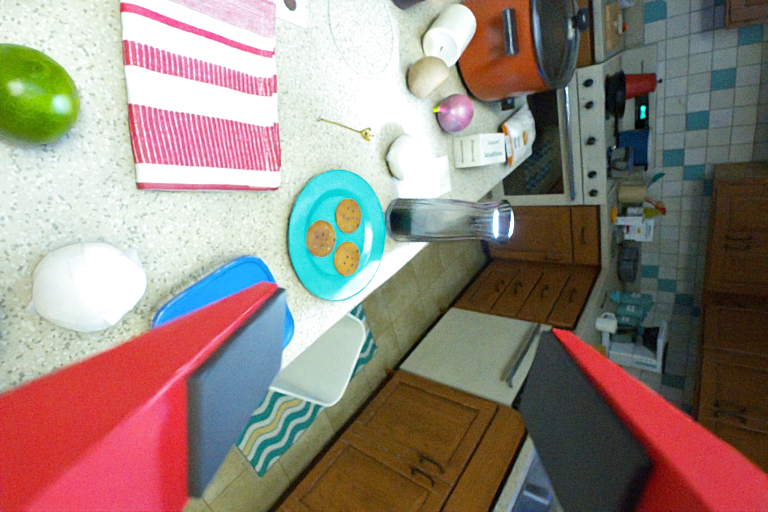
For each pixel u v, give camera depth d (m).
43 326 0.324
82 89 0.333
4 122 0.256
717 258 2.176
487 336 2.117
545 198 2.322
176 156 0.384
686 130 2.234
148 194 0.380
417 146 0.628
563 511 0.052
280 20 0.479
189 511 1.354
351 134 0.588
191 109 0.395
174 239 0.403
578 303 2.150
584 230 2.299
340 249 0.573
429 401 1.810
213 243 0.436
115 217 0.360
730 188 1.989
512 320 2.182
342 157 0.578
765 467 1.383
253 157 0.451
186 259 0.414
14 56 0.249
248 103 0.444
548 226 2.456
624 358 2.236
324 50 0.536
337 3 0.547
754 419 1.560
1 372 0.304
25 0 0.297
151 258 0.387
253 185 0.451
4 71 0.244
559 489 0.054
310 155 0.532
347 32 0.566
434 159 0.764
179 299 0.361
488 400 1.752
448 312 2.430
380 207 0.630
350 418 1.971
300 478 1.721
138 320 0.381
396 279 2.187
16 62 0.248
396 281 2.188
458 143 0.808
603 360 0.059
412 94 0.698
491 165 0.967
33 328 0.319
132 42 0.347
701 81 2.089
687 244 2.511
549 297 2.276
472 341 2.115
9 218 0.303
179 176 0.388
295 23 0.495
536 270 2.584
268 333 0.065
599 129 1.967
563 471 0.054
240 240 0.461
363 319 1.992
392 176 0.671
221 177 0.422
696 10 1.964
